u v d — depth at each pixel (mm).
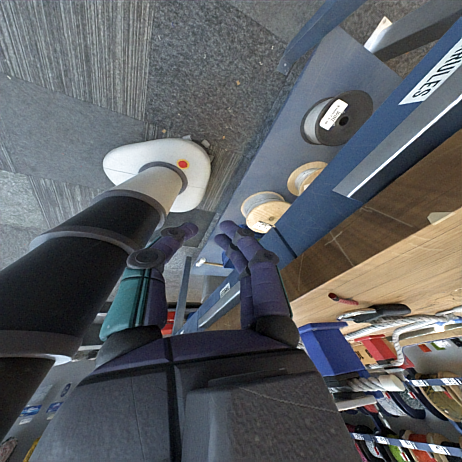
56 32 490
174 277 1658
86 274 173
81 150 727
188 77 597
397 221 95
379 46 554
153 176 450
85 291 164
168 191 439
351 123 523
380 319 189
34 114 620
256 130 754
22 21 470
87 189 863
